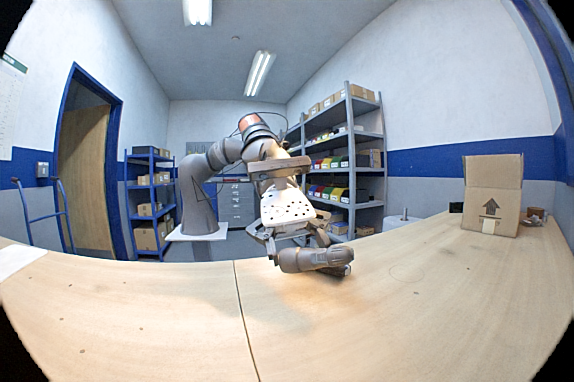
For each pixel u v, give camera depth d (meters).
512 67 0.385
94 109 1.256
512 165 0.298
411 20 0.978
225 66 2.429
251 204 3.541
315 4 1.274
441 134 1.020
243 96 3.694
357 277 0.329
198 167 0.876
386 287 0.277
